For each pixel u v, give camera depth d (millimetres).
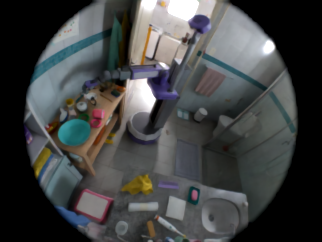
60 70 870
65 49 826
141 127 1864
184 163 1990
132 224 671
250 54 1747
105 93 1374
